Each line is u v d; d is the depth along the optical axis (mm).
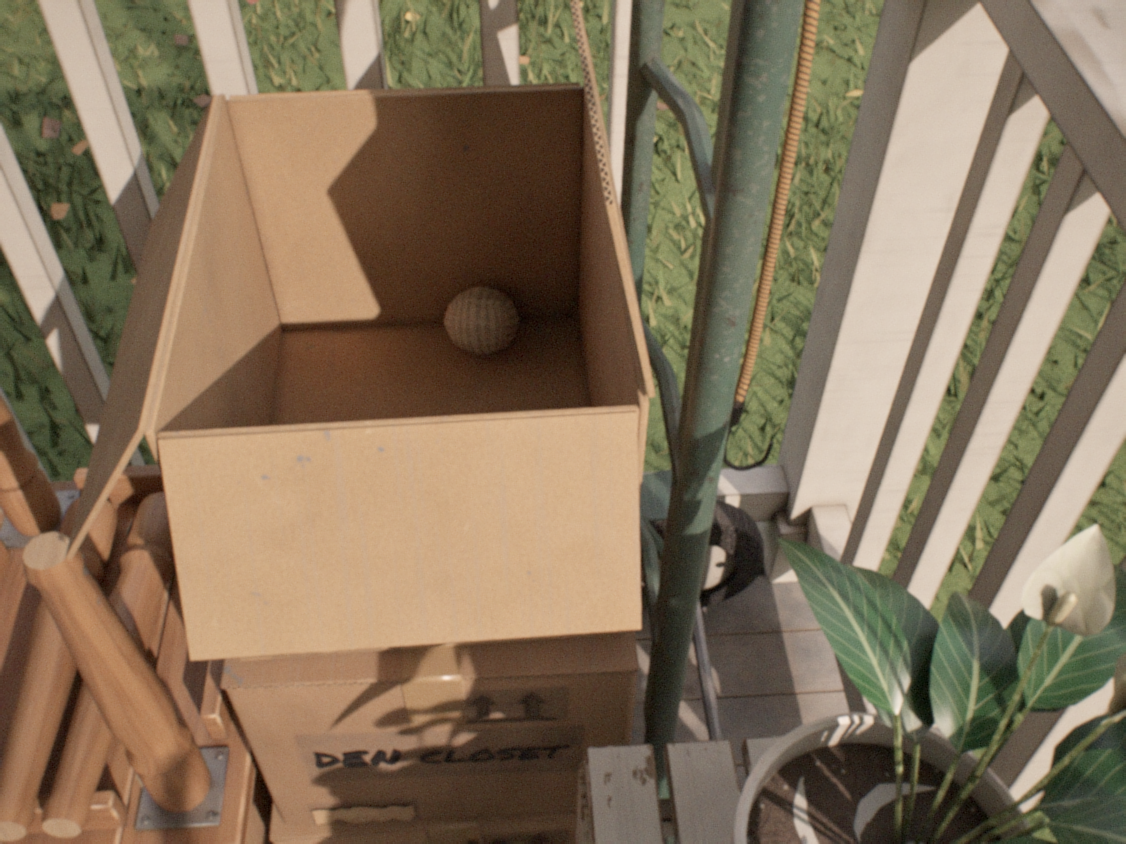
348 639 662
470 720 845
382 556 648
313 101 849
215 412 759
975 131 1010
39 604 1126
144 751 895
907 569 1095
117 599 1056
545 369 990
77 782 923
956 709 549
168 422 648
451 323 974
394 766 899
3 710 1049
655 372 992
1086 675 525
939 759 620
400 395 968
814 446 1327
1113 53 711
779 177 677
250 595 649
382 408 957
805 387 1330
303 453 627
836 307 1192
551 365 994
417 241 957
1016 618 588
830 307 1214
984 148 880
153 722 872
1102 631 538
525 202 936
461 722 844
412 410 956
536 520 649
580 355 1002
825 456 1342
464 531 648
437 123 873
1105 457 771
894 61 988
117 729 865
